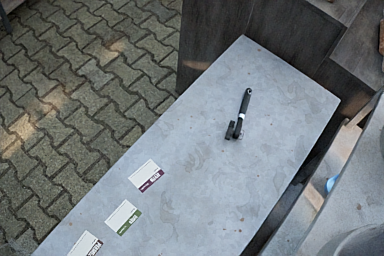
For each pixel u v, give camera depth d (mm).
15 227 1613
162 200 902
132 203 890
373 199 703
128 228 859
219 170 956
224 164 965
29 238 1600
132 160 943
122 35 2234
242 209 913
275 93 1091
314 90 1114
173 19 2338
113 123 1937
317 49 1142
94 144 1868
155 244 849
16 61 2066
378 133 781
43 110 1928
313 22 1066
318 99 1100
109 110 1971
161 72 2123
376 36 1198
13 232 1600
